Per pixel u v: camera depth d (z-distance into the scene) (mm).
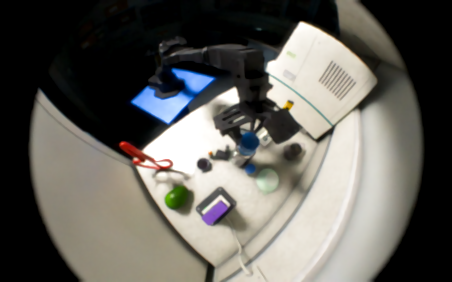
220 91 1876
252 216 364
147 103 551
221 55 151
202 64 2302
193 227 337
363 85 158
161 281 101
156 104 547
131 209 226
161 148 449
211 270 288
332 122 359
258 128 281
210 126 504
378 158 96
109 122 1460
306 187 325
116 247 92
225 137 486
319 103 364
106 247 71
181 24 1640
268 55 1253
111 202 169
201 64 2302
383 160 79
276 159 458
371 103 167
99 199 135
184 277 157
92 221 81
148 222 253
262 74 171
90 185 127
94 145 207
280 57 358
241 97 181
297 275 76
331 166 233
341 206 119
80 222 52
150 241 193
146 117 1593
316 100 368
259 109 188
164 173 408
